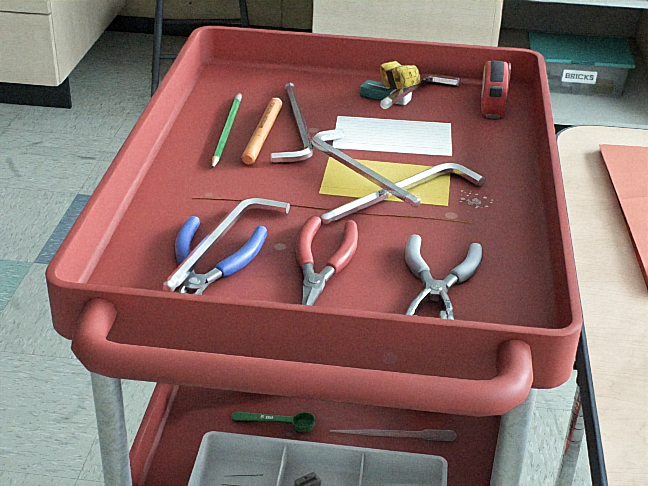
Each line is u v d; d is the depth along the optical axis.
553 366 0.766
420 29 2.571
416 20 2.559
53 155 2.676
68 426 1.838
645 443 0.827
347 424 1.218
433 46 1.208
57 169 2.615
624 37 3.167
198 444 1.183
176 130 1.101
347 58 1.230
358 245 0.923
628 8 3.123
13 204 2.466
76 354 0.745
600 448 0.821
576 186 1.174
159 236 0.926
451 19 2.547
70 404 1.886
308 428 1.196
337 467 1.152
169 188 0.998
